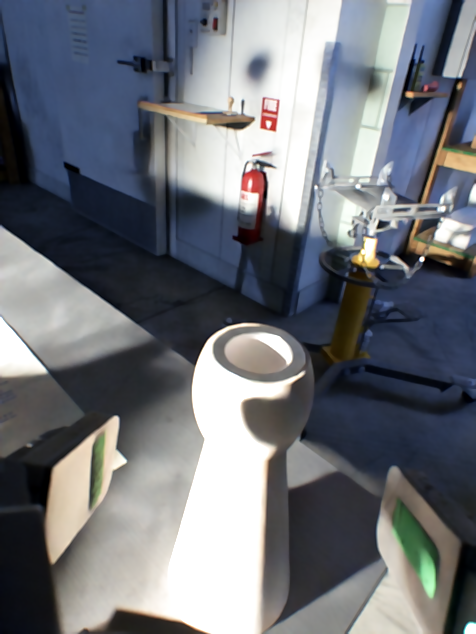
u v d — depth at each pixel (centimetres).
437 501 8.7
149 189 244.7
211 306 220.0
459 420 162.6
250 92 185.3
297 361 14.3
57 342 38.5
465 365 193.6
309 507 26.3
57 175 340.5
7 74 339.6
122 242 280.8
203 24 184.1
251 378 13.3
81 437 8.9
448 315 232.2
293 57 165.7
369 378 180.1
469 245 284.8
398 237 284.6
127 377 35.2
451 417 163.7
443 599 7.4
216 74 194.7
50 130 322.5
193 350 186.8
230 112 181.6
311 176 178.6
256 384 13.2
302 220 189.7
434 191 298.9
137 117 229.4
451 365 192.8
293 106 173.6
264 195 198.5
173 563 21.4
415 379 169.5
